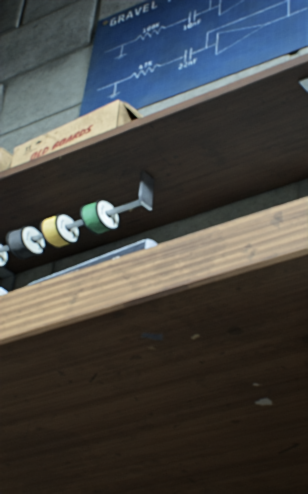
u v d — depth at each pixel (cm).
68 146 145.7
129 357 50.6
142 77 188.4
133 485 62.8
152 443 58.1
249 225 45.8
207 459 59.5
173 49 188.9
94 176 148.6
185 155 144.2
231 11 186.7
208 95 135.7
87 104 192.5
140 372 51.7
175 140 141.8
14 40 226.4
